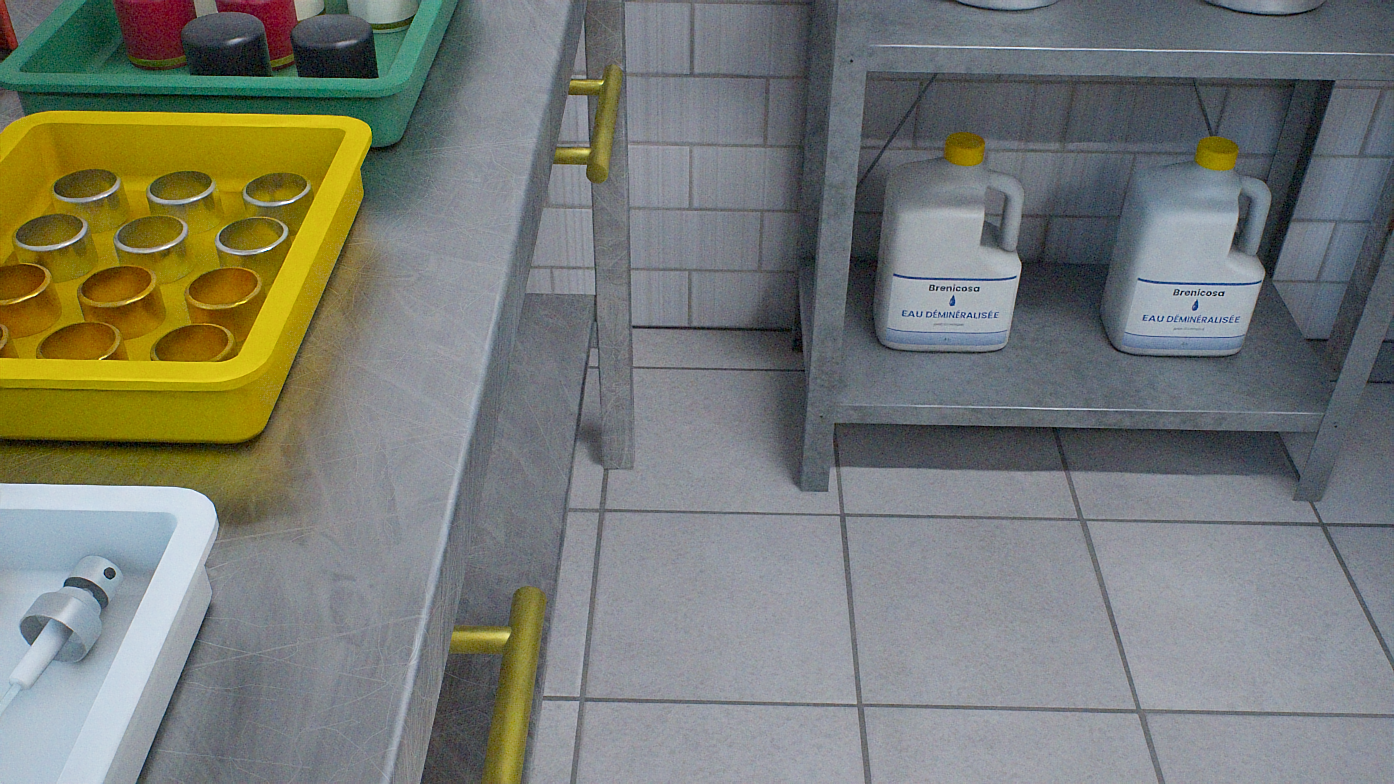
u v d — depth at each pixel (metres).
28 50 0.542
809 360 1.623
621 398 1.688
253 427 0.394
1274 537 1.674
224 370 0.376
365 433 0.402
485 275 0.470
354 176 0.469
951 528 1.680
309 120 0.496
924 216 1.611
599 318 1.615
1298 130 1.780
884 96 1.786
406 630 0.340
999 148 1.830
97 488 0.337
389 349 0.435
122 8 0.574
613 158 1.485
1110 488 1.743
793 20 1.725
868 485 1.742
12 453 0.393
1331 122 1.798
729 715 1.448
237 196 0.504
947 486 1.743
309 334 0.441
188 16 0.586
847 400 1.654
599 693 1.469
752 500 1.717
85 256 0.459
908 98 1.787
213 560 0.359
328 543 0.365
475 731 1.118
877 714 1.451
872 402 1.651
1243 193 1.639
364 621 0.343
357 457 0.393
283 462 0.391
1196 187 1.611
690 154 1.844
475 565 1.270
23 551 0.341
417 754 0.333
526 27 0.641
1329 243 1.912
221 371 0.375
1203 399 1.663
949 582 1.607
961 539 1.665
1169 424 1.658
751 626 1.548
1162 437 1.826
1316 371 1.712
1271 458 1.794
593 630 1.541
